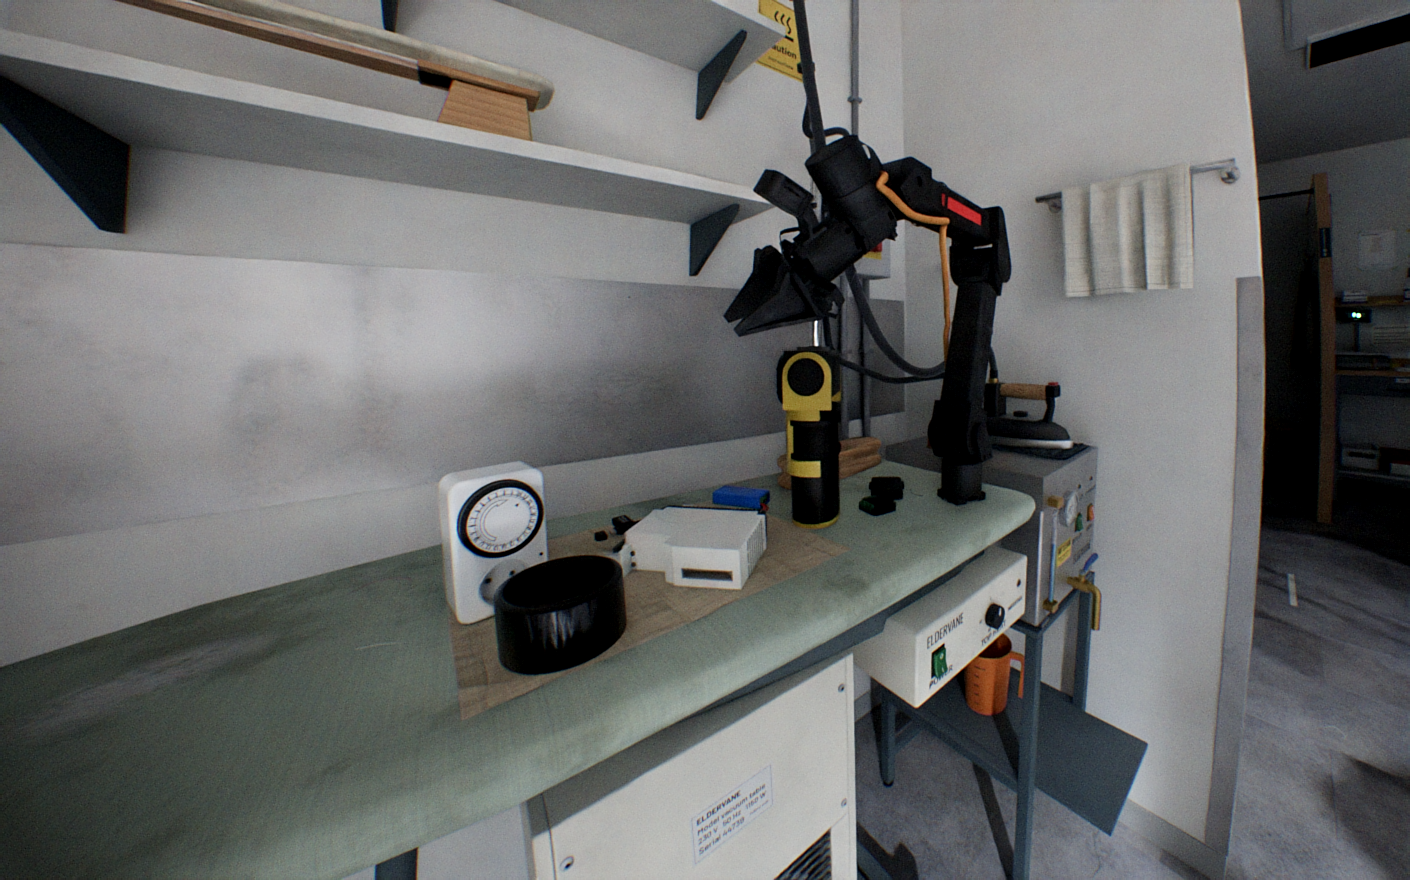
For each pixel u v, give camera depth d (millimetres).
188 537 444
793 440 575
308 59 518
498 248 687
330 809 182
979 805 961
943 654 519
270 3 400
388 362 583
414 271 606
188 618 303
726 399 985
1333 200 3099
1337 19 1735
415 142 469
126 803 172
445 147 489
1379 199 2902
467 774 210
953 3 1263
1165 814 839
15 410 363
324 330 534
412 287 604
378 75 571
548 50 730
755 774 399
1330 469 2367
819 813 454
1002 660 935
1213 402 822
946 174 1292
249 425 482
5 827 156
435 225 626
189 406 447
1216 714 788
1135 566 916
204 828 166
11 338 362
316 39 442
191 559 444
